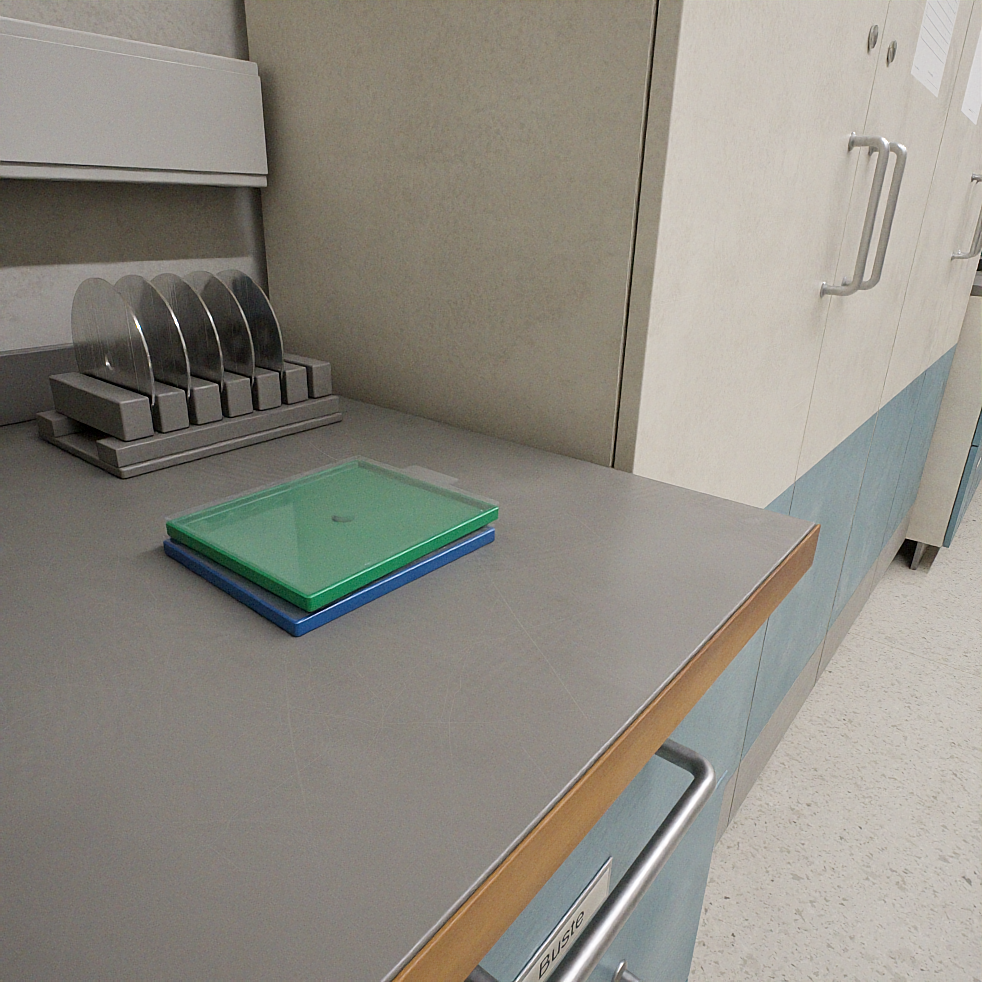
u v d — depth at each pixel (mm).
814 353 905
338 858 222
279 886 212
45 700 287
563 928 351
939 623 2057
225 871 217
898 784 1475
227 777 251
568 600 369
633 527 454
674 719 321
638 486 520
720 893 1231
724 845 1323
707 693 458
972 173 1527
